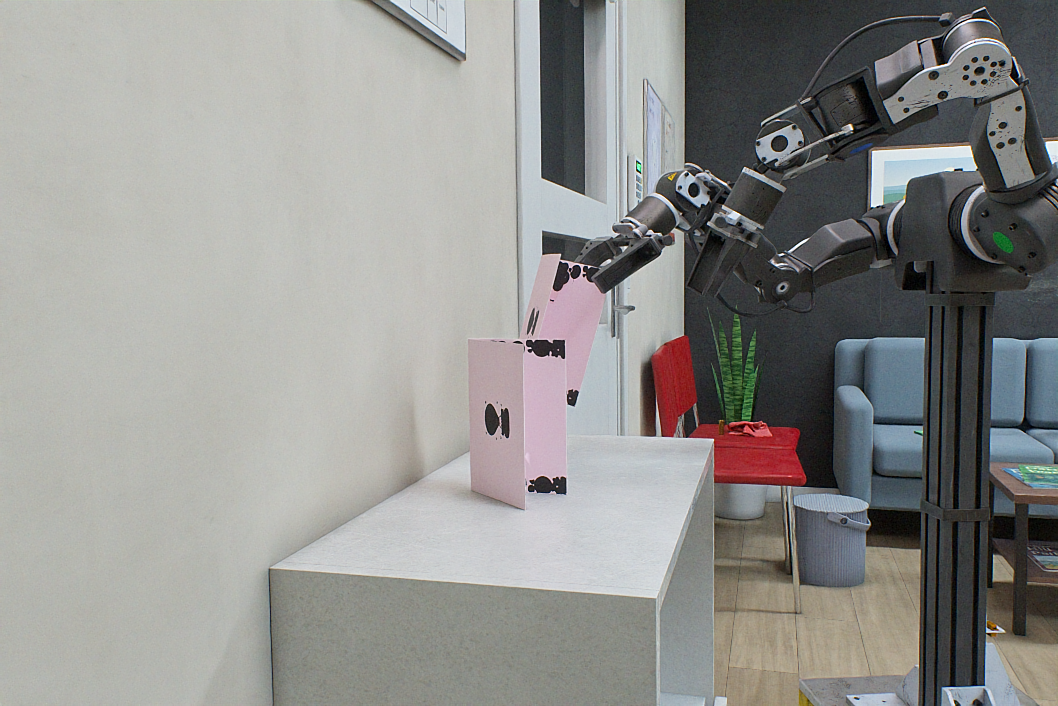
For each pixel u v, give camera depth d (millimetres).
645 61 3119
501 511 995
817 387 4412
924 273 1316
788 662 2655
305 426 876
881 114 1017
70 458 585
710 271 1110
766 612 3044
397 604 784
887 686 1437
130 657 642
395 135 1077
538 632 752
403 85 1099
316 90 892
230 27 752
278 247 826
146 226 653
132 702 645
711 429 3845
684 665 1439
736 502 4167
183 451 696
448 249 1255
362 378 996
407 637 784
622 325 2669
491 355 1035
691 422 4585
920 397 3997
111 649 624
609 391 2530
